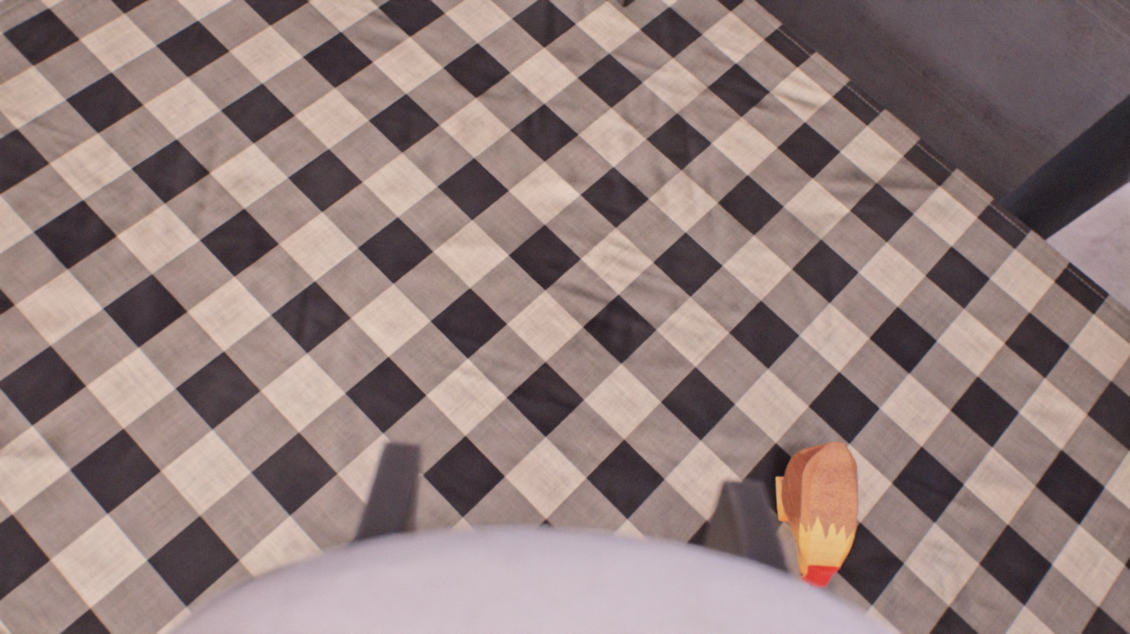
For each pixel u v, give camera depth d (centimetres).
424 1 50.3
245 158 45.0
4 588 36.1
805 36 61.4
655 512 40.9
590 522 40.3
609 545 6.1
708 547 9.7
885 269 47.6
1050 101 51.4
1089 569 42.7
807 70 52.1
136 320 41.1
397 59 48.6
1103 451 45.2
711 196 47.9
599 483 41.0
